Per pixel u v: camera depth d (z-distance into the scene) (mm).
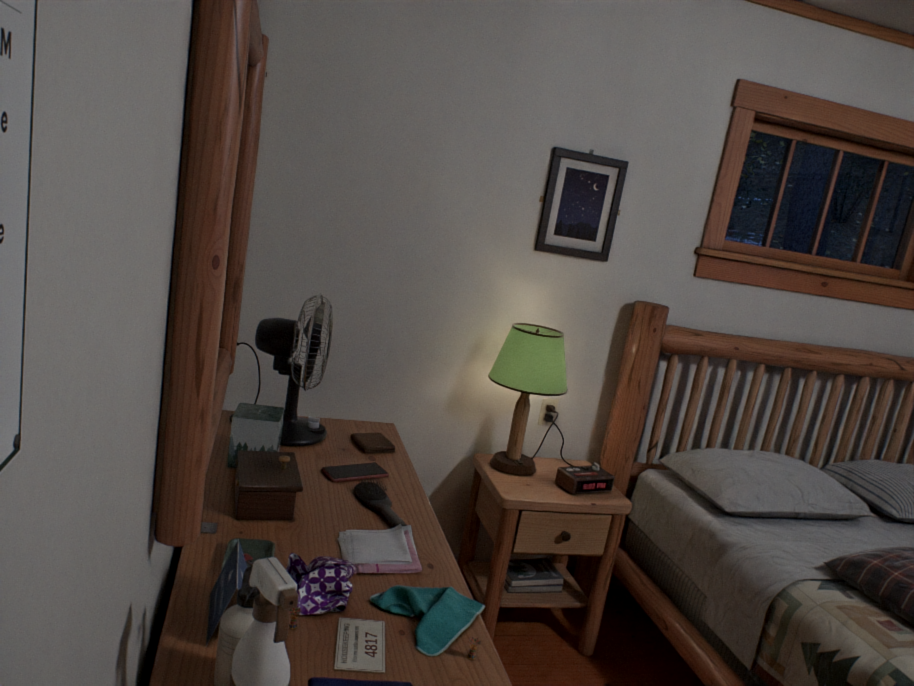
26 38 301
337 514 1524
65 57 363
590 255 2686
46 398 396
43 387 388
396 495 1667
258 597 801
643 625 2891
